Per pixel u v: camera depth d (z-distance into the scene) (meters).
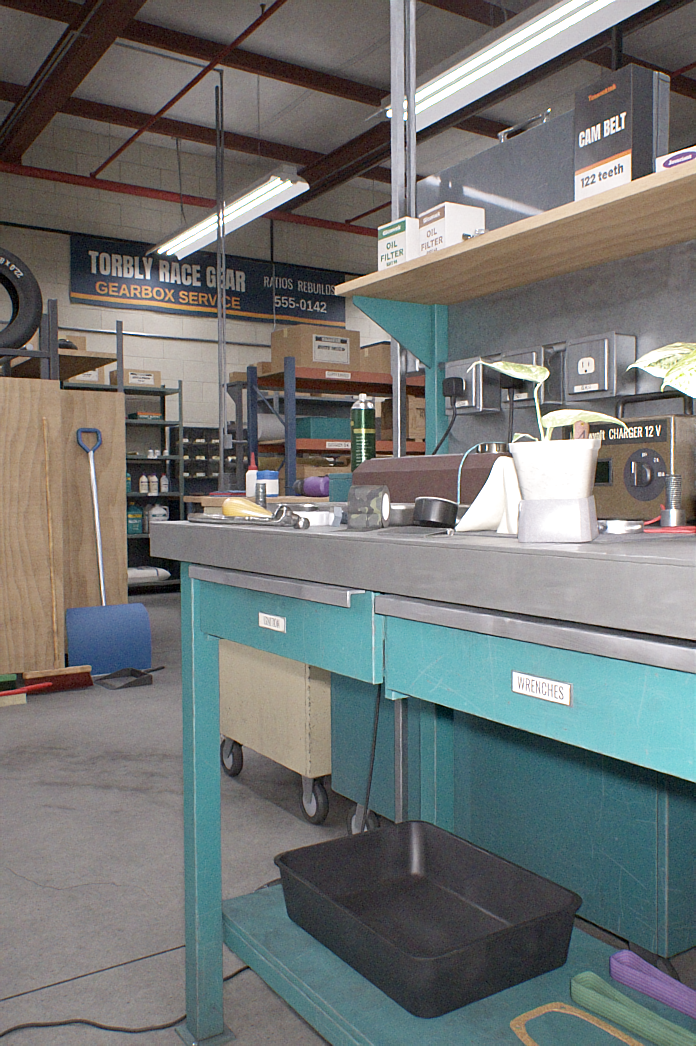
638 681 0.776
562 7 3.904
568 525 0.876
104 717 3.868
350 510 1.233
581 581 0.769
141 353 8.796
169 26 6.575
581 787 1.689
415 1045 1.209
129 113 7.992
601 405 1.552
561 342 1.597
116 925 2.015
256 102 7.758
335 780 2.408
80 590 4.988
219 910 1.588
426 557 0.945
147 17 6.435
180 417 8.516
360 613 1.129
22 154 7.877
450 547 0.911
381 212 10.283
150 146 8.800
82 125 8.299
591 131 1.351
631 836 1.595
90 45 5.961
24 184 8.172
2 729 3.685
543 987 1.347
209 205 8.875
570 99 7.744
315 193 8.973
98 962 1.857
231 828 2.587
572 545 0.847
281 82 7.412
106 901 2.133
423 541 0.947
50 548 4.407
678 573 0.688
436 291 1.752
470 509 1.038
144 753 3.333
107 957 1.877
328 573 1.106
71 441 4.944
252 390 6.561
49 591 4.506
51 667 4.519
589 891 1.679
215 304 9.187
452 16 6.400
